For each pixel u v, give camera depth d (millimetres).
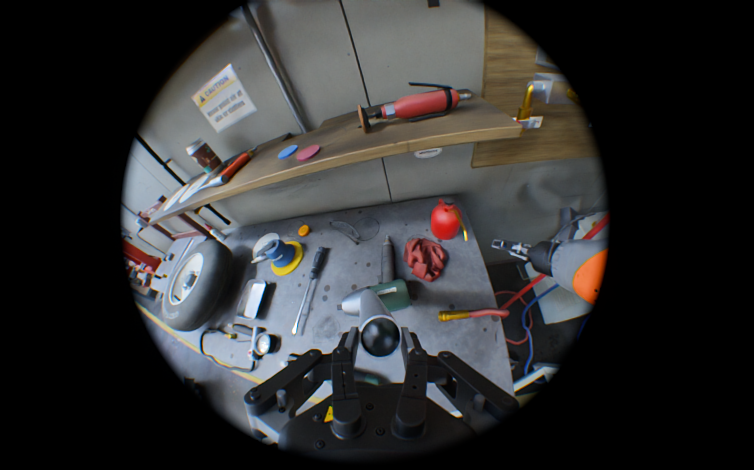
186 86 331
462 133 228
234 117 427
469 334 331
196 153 396
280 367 382
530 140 406
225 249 608
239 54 297
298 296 512
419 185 616
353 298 397
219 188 372
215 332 489
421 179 593
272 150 411
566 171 479
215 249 570
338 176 604
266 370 382
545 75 184
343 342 124
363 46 303
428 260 468
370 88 376
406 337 124
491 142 435
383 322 217
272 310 501
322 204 729
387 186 630
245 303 524
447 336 344
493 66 285
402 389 65
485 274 402
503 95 330
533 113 344
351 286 490
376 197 678
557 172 491
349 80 363
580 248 196
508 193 607
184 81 318
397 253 517
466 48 280
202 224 938
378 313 148
